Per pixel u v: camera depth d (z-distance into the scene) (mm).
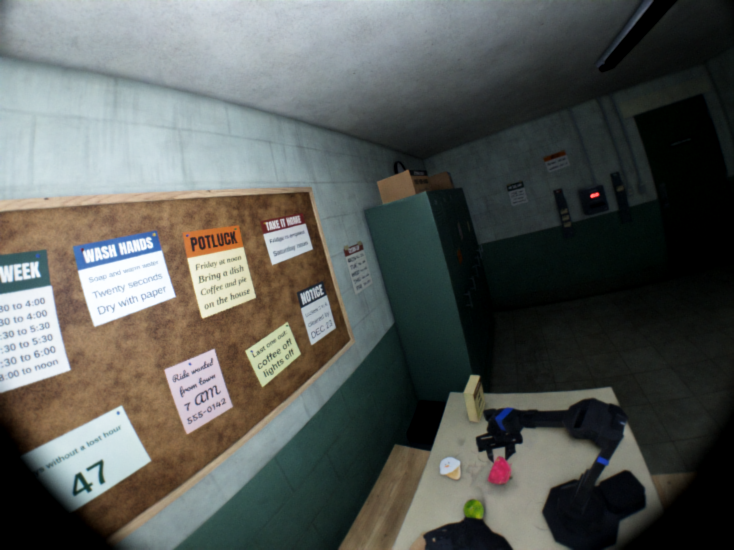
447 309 1340
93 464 251
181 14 451
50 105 370
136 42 460
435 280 1369
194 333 562
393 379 1317
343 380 991
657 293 1742
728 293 1152
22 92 312
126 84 550
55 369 275
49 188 357
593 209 2174
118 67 499
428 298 1397
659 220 1889
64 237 363
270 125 1069
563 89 1720
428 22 749
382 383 1218
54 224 350
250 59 705
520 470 530
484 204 2954
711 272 1493
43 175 349
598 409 341
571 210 2421
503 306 2882
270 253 875
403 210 1443
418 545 387
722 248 1482
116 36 413
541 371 1620
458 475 586
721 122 1417
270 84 875
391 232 1494
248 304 736
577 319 2053
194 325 570
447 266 1340
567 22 823
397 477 833
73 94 419
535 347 1945
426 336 1417
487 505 457
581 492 311
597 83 1701
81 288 370
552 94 1801
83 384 308
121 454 303
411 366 1483
